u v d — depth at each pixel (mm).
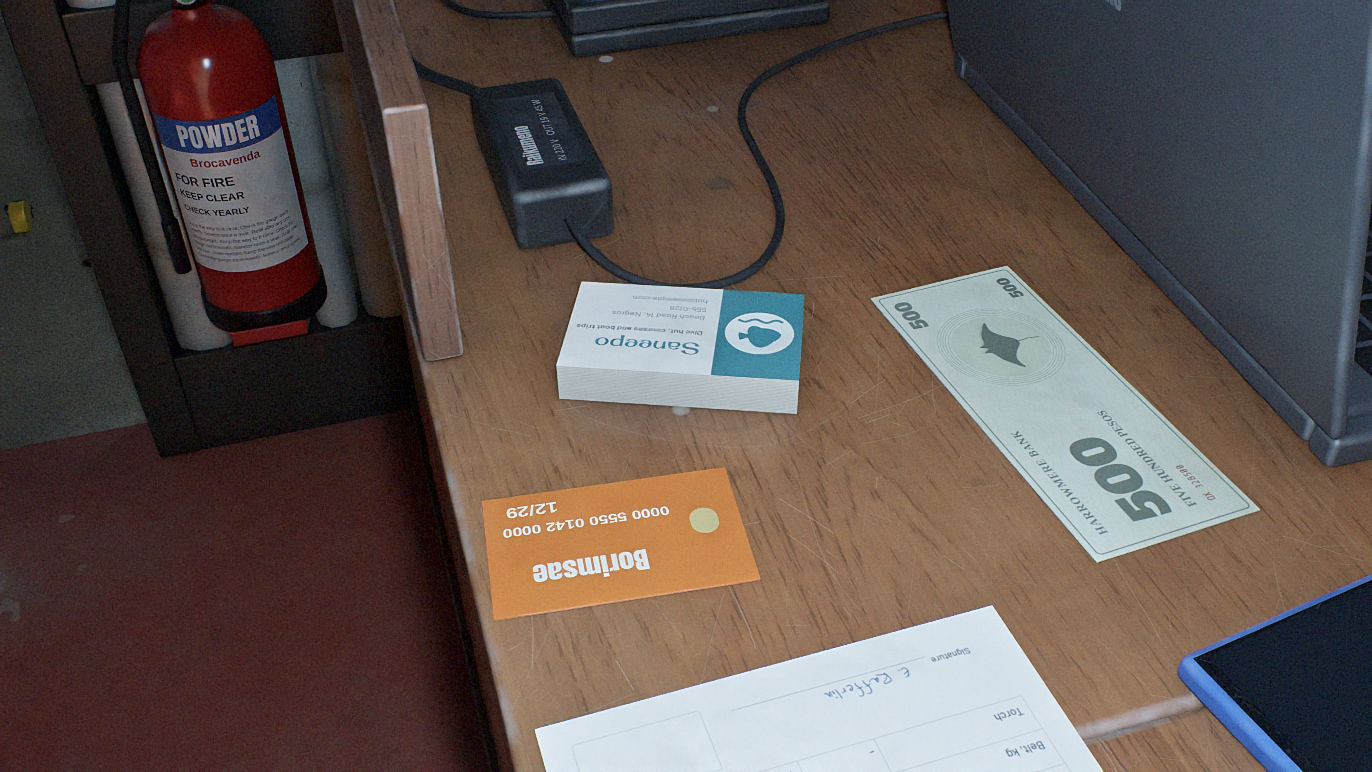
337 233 1758
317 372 1863
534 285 548
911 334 518
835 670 387
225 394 1839
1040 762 362
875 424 476
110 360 2057
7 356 2067
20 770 1465
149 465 1861
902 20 745
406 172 453
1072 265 556
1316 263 411
